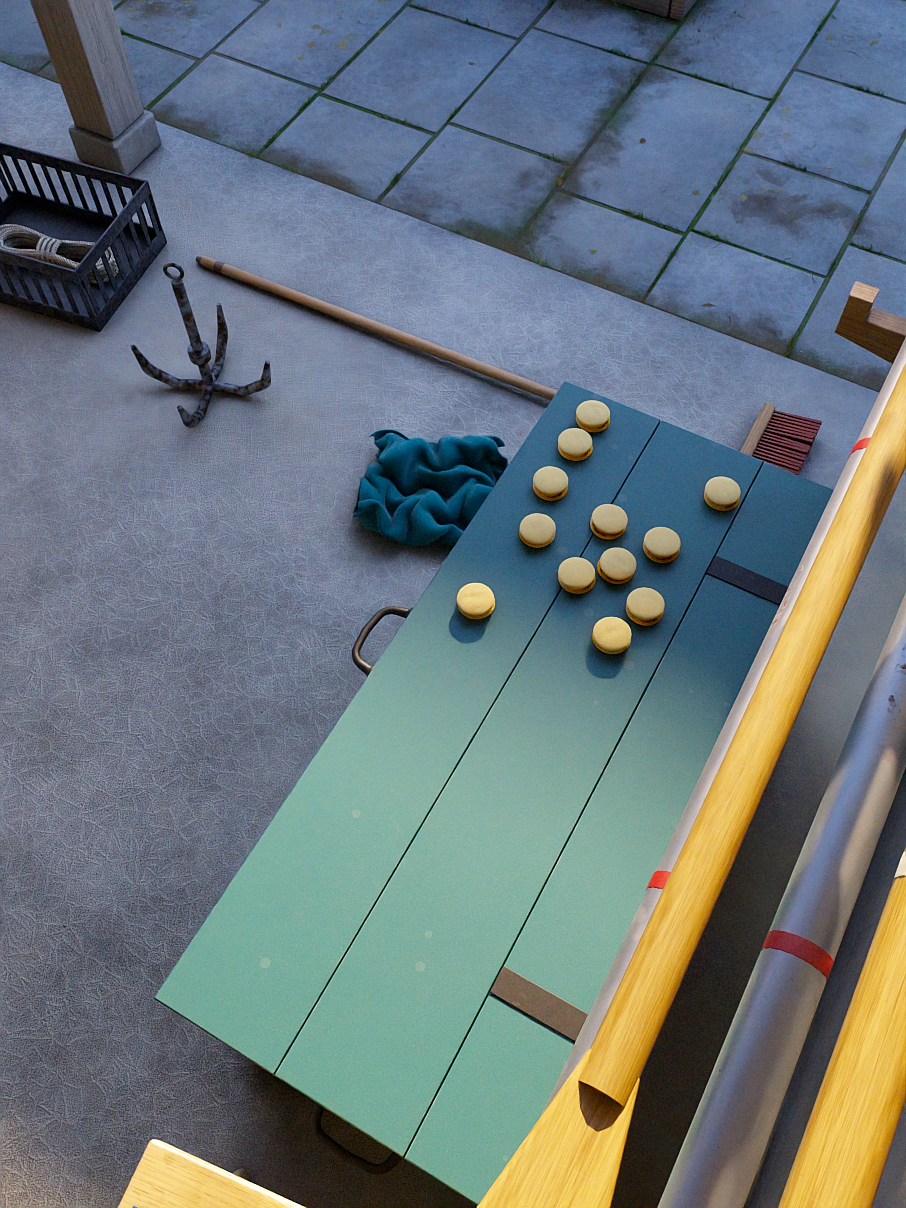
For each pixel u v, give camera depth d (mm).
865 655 1889
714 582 1434
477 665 1375
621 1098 561
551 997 1166
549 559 1455
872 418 1210
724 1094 853
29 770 1799
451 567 1451
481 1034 1150
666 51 2790
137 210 2298
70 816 1757
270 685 1874
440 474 2021
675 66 2759
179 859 1718
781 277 2367
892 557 1993
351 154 2597
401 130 2641
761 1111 844
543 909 1216
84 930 1663
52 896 1691
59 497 2086
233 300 2351
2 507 2075
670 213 2477
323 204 2507
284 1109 1532
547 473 1503
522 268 2391
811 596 708
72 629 1936
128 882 1700
